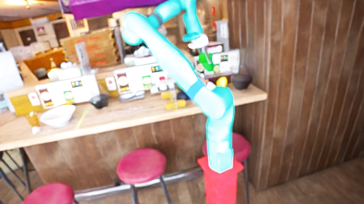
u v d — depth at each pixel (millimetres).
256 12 1124
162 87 1388
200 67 1468
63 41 2121
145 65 1391
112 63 2334
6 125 1237
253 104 1407
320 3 1026
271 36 1054
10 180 1878
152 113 1140
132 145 1564
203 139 1670
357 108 1432
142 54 1430
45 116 1140
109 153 1555
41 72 3744
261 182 1538
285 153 1455
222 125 699
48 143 1421
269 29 1042
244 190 1620
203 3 7730
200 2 8064
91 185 1653
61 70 1332
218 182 781
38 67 3803
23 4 5375
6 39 8072
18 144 1026
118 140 1523
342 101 1365
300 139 1429
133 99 1331
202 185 1739
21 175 2092
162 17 804
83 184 1634
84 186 1645
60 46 9488
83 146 1487
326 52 1165
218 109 637
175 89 1392
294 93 1241
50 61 4060
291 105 1276
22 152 2128
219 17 6475
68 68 1381
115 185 1605
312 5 1023
